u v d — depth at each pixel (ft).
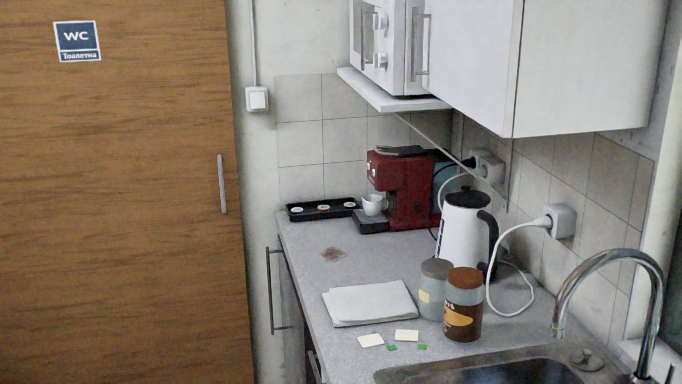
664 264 4.268
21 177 6.211
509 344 4.710
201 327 7.243
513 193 5.869
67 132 6.156
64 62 5.926
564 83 3.764
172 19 6.002
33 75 5.907
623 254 3.513
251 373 7.616
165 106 6.275
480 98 4.054
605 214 4.528
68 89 6.019
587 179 4.703
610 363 4.467
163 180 6.536
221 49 6.199
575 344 4.687
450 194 5.516
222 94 6.357
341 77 6.430
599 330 4.734
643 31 3.758
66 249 6.568
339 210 6.815
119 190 6.471
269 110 6.652
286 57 6.495
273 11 6.305
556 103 3.800
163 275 6.912
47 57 5.879
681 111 3.861
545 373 4.594
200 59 6.189
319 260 5.966
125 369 7.219
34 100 5.987
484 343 4.726
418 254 6.053
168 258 6.854
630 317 4.374
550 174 5.204
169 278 6.940
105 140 6.263
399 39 5.055
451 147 7.242
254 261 7.237
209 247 6.914
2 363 6.861
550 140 5.155
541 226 4.922
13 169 6.167
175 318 7.129
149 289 6.934
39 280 6.622
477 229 5.371
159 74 6.154
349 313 4.995
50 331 6.852
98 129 6.211
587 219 4.751
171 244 6.805
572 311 5.073
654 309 3.721
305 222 6.761
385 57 5.211
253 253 7.199
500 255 6.013
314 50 6.533
